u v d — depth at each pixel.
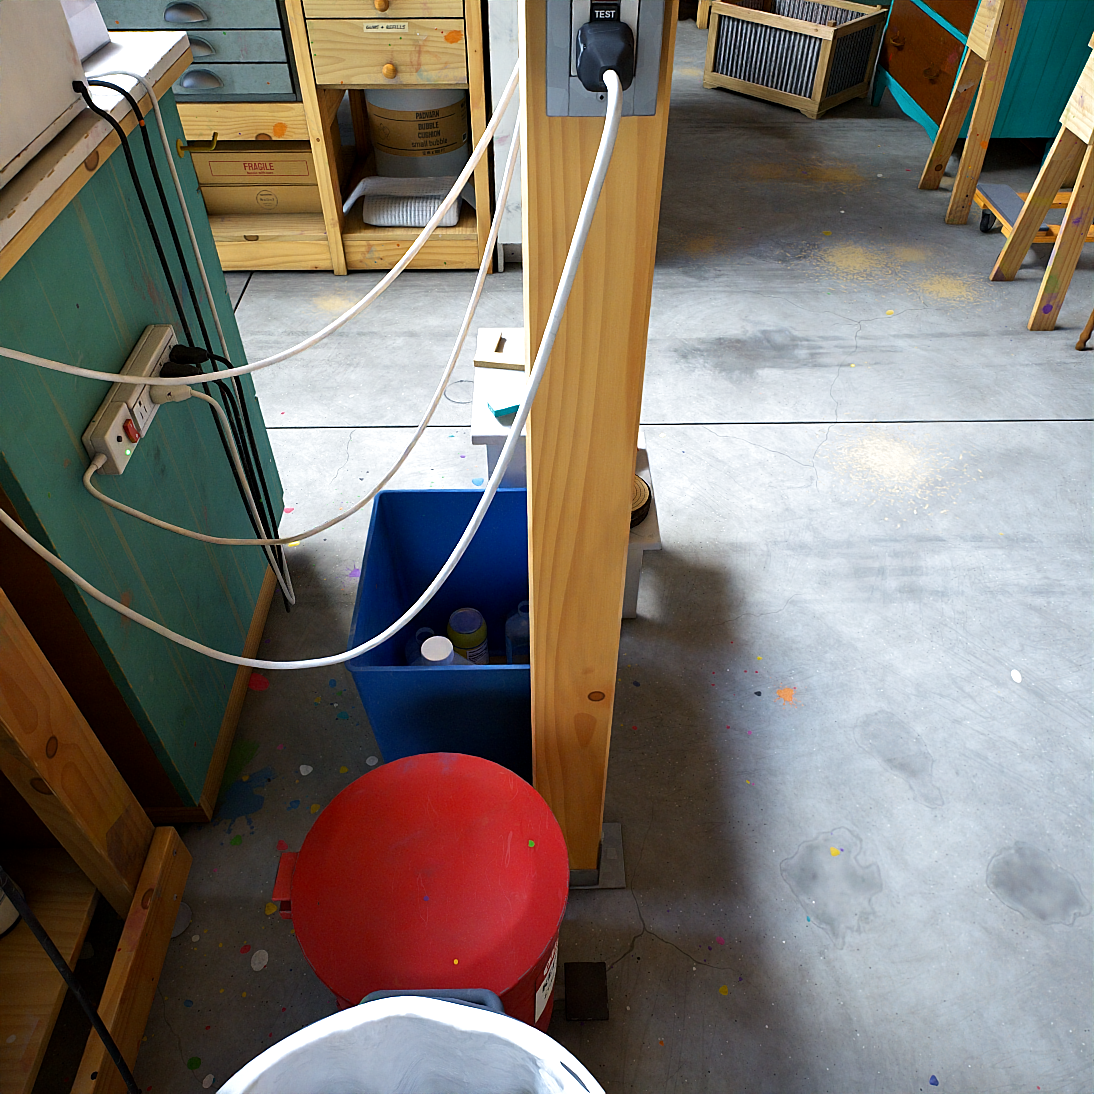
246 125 2.250
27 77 0.841
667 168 3.096
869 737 1.424
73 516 0.916
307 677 1.509
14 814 1.017
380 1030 0.606
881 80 3.440
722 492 1.856
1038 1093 1.065
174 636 0.773
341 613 1.613
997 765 1.388
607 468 0.711
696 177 3.039
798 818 1.323
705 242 2.686
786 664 1.530
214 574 1.317
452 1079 0.685
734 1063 1.088
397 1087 0.657
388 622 1.323
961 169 2.681
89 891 1.037
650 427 2.018
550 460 0.704
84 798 0.943
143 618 0.764
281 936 1.197
